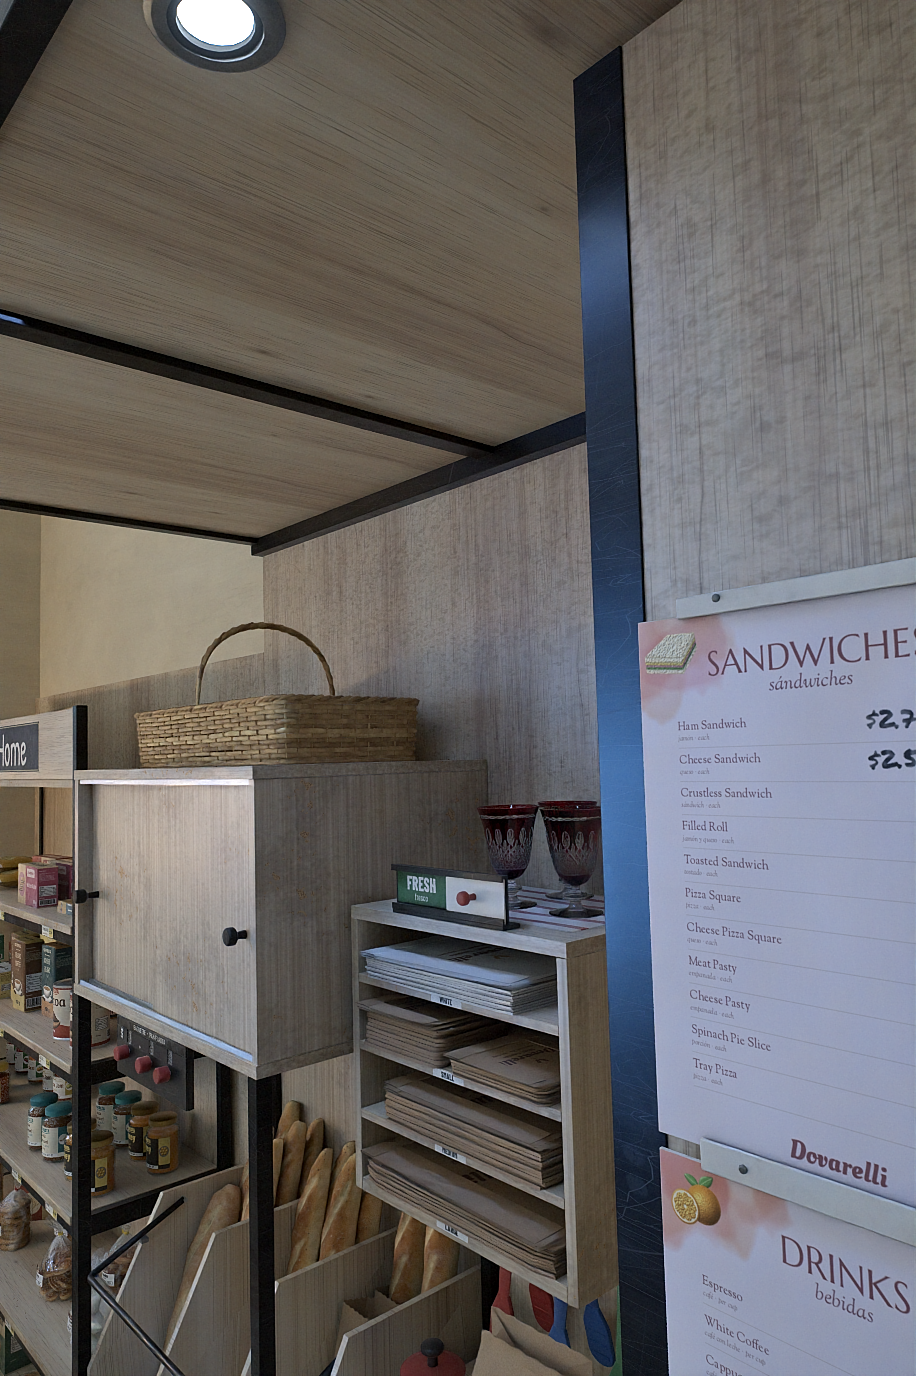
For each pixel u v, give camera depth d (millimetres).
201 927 1420
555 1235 1076
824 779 521
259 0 626
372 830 1421
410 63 695
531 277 1010
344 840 1386
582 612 1441
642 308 647
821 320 548
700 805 581
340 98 729
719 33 606
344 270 985
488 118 757
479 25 660
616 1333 1217
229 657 2331
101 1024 2128
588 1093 1057
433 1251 1532
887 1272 489
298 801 1338
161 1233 1827
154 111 738
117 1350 1756
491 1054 1180
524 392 1329
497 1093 1125
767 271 575
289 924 1315
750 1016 552
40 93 715
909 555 507
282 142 779
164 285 1005
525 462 1535
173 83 708
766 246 576
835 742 517
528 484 1536
